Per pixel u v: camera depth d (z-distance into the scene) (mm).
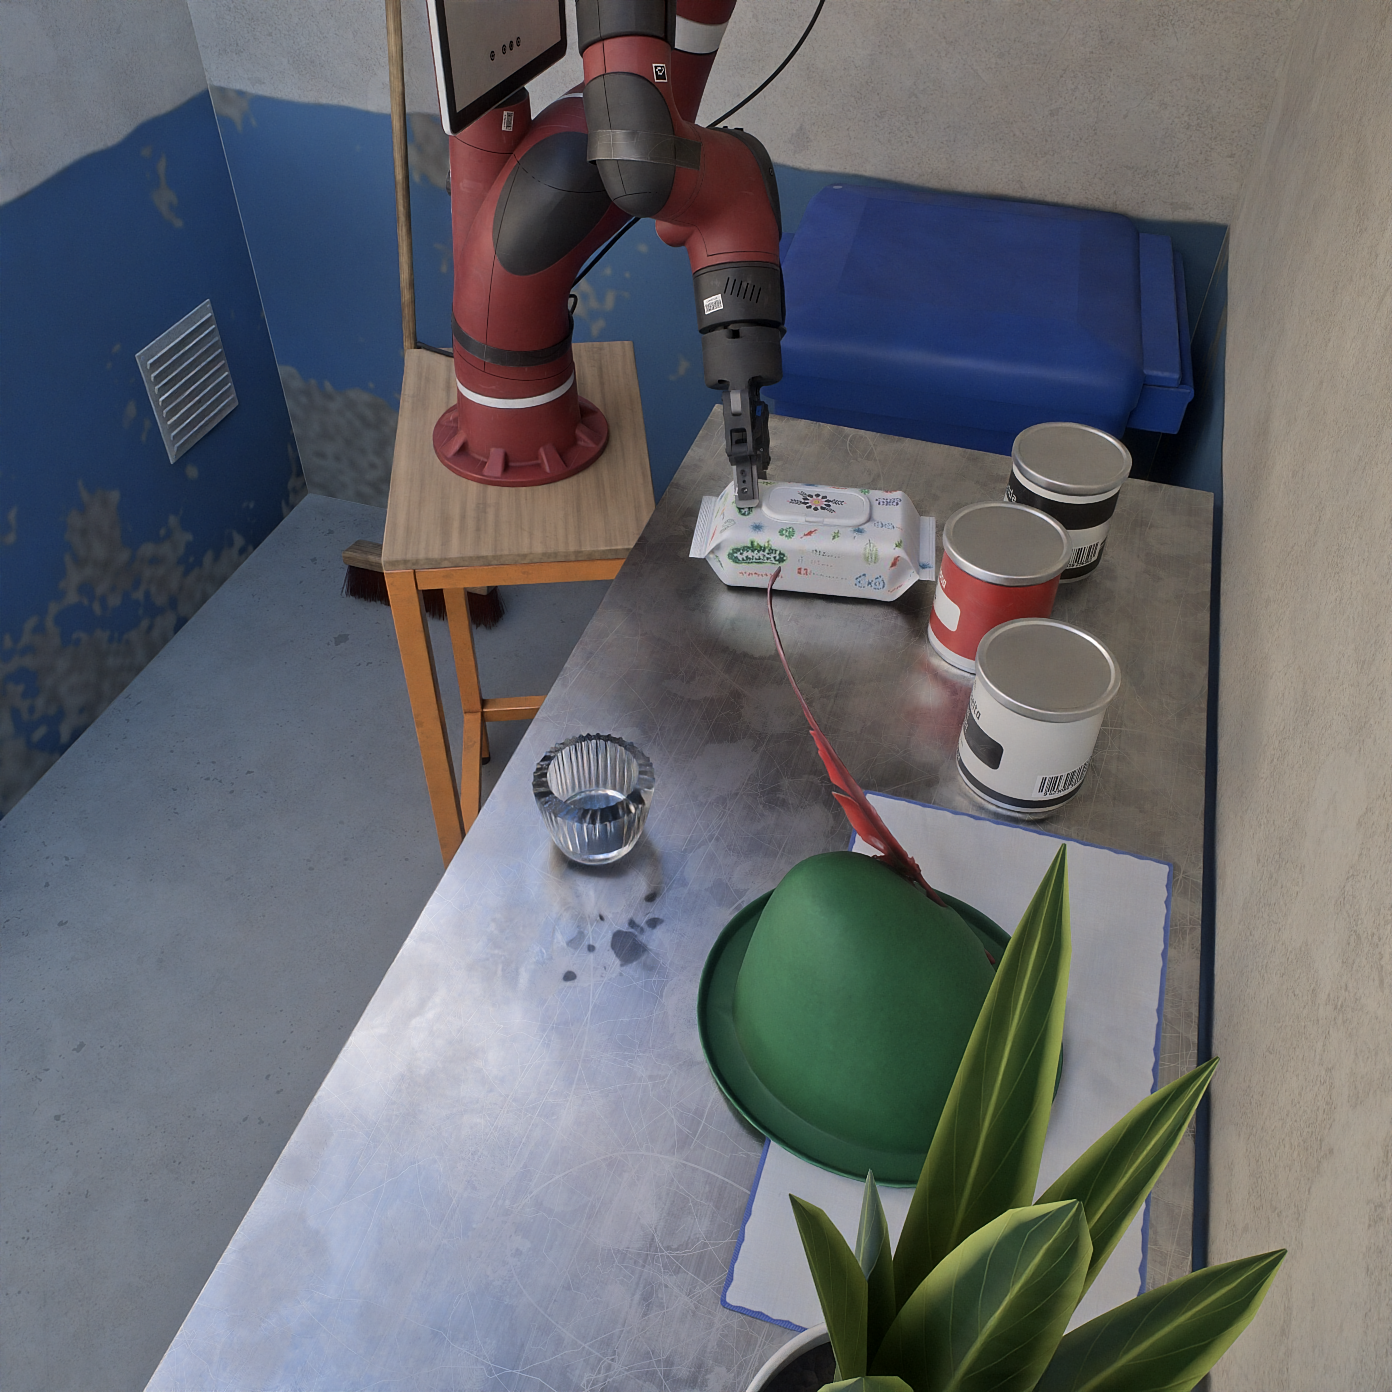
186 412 2280
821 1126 787
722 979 872
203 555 2439
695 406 2294
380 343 2417
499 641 2412
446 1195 763
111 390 2097
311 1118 798
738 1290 725
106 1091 1731
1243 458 1258
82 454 2065
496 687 2320
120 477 2164
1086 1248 285
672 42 1039
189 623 2436
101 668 2227
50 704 2123
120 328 2085
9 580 1973
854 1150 780
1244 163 1750
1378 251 909
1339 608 795
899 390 1543
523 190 1215
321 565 2572
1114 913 921
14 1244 1581
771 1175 774
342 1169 774
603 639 1131
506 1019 851
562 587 2533
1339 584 807
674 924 909
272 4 2027
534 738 1041
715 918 913
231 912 1949
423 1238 744
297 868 2012
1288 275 1246
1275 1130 686
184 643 2394
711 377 1170
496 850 955
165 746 2200
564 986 870
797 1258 738
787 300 1570
